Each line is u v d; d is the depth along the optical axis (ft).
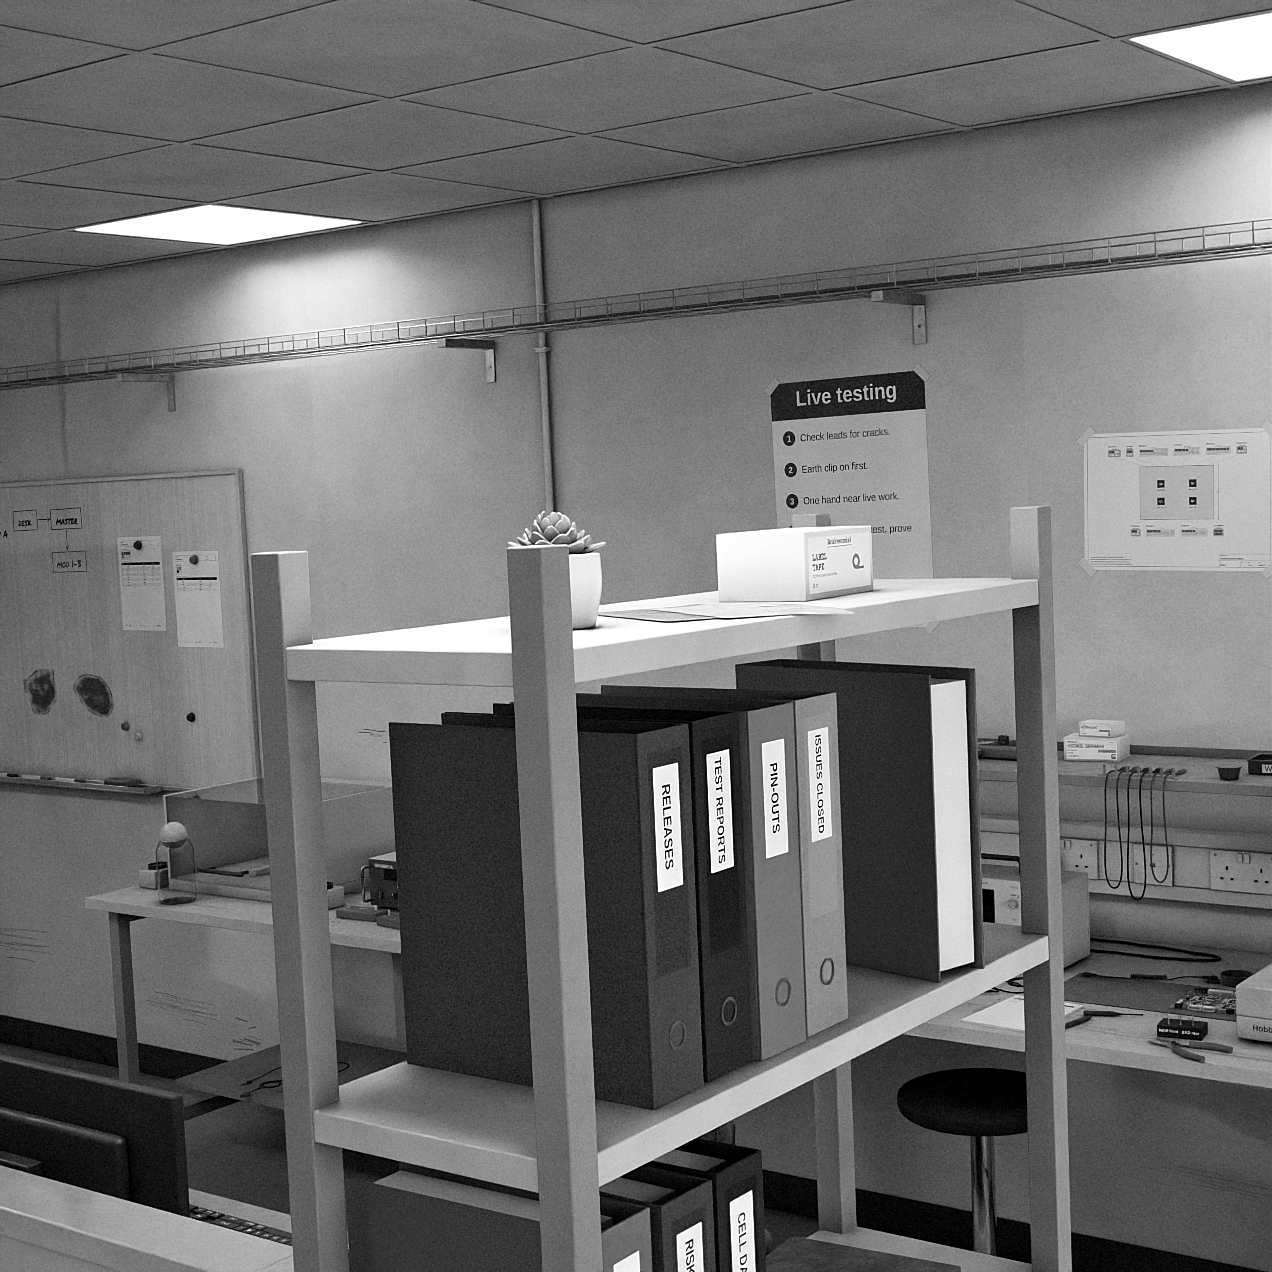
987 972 6.877
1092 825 14.263
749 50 11.475
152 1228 6.256
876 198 15.018
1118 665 14.197
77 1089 7.670
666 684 16.620
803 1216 16.269
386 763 18.666
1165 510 13.880
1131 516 14.034
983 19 10.956
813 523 7.707
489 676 5.029
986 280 14.051
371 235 18.163
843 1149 7.926
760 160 15.368
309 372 18.803
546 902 4.976
